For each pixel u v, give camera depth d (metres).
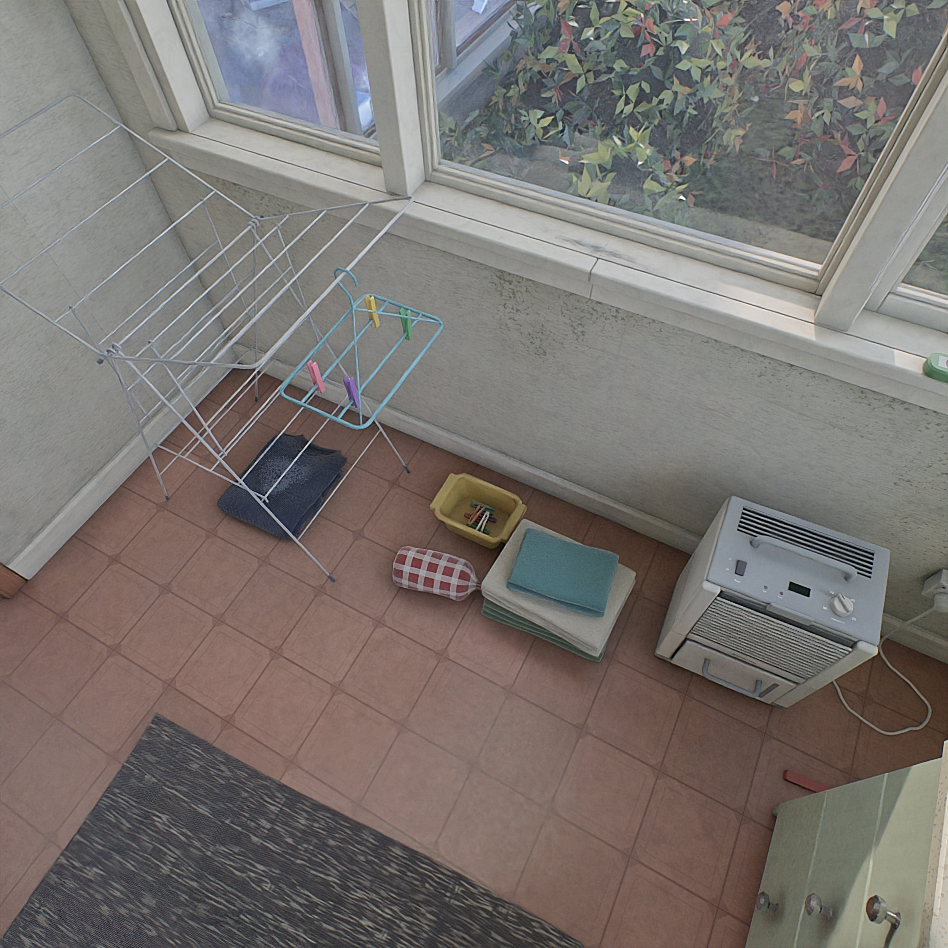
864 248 0.970
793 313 1.117
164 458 2.071
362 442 2.081
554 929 1.359
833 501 1.412
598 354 1.413
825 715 1.582
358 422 2.127
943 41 0.811
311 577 1.826
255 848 1.457
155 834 1.478
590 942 1.350
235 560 1.863
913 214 0.903
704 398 1.361
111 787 1.536
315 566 1.845
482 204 1.315
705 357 1.275
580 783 1.515
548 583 1.559
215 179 1.588
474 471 2.007
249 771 1.547
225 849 1.458
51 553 1.882
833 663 1.276
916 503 1.302
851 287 1.026
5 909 1.413
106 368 1.824
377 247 1.493
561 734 1.576
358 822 1.481
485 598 1.697
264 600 1.792
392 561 1.846
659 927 1.360
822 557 1.231
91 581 1.840
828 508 1.436
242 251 1.773
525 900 1.393
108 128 1.564
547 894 1.398
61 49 1.404
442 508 1.848
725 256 1.174
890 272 1.052
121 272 1.748
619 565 1.642
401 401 1.983
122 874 1.437
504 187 1.299
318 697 1.643
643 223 1.220
